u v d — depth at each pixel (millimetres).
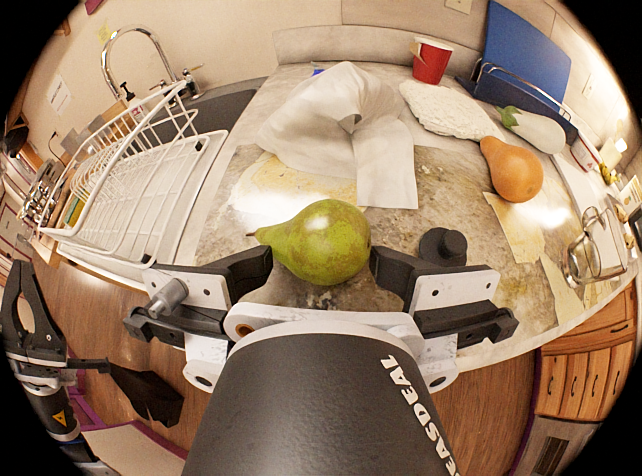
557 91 197
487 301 66
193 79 376
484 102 293
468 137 220
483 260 149
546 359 533
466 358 116
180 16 212
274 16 279
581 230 143
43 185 177
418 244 161
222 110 446
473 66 304
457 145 219
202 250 172
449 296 65
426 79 307
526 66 205
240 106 441
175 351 904
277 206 188
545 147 195
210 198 202
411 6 219
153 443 484
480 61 282
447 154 209
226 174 214
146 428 585
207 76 415
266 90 318
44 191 185
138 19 152
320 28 302
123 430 412
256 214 185
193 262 167
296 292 151
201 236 179
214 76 420
